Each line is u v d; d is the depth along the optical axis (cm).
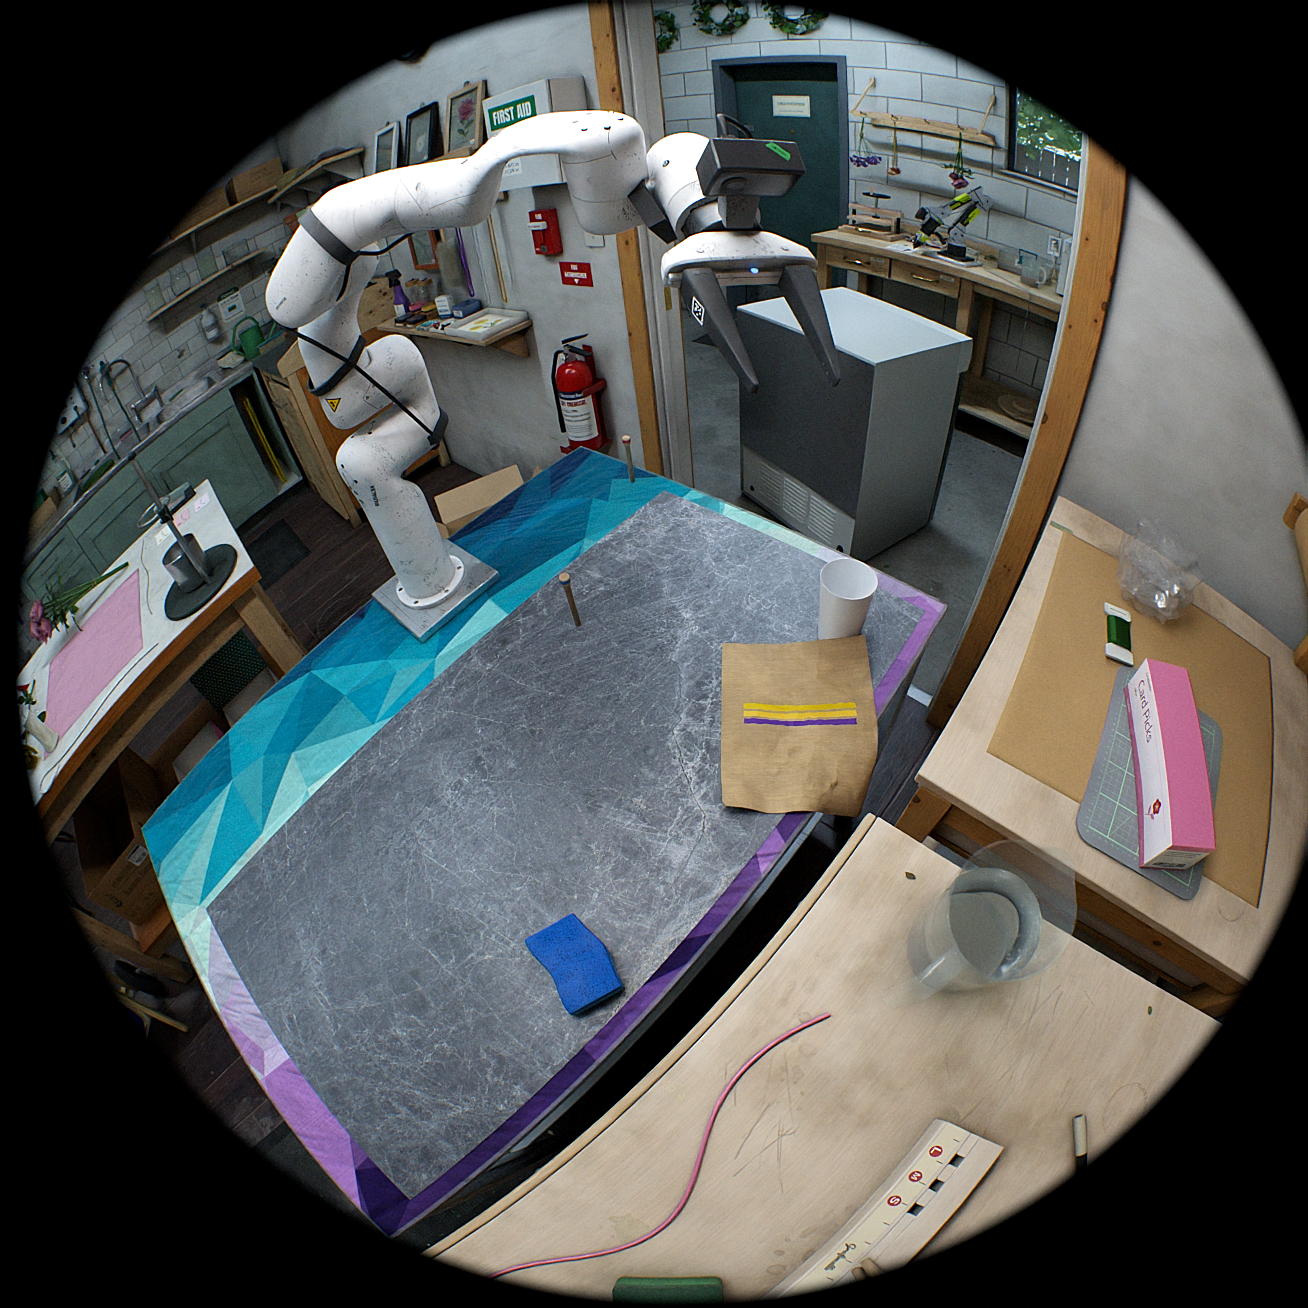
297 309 44.7
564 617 89.4
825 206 278.2
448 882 63.9
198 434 204.0
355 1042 49.9
